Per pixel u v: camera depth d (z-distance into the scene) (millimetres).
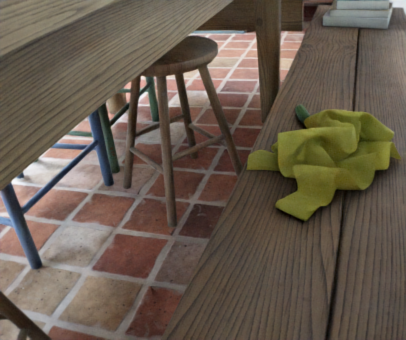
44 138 424
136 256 1173
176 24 700
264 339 398
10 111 376
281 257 489
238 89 2105
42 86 413
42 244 1246
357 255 479
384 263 464
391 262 464
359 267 463
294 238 514
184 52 1143
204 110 1936
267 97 1707
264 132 745
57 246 1233
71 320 1000
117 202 1395
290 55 2487
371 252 481
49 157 1694
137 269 1131
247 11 1728
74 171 1584
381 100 818
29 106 398
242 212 565
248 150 1602
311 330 401
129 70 572
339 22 1281
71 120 464
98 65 501
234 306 436
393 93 842
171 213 1244
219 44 2787
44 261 1185
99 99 511
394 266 459
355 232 512
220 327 415
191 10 754
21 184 1542
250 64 2404
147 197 1407
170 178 1214
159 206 1357
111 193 1444
